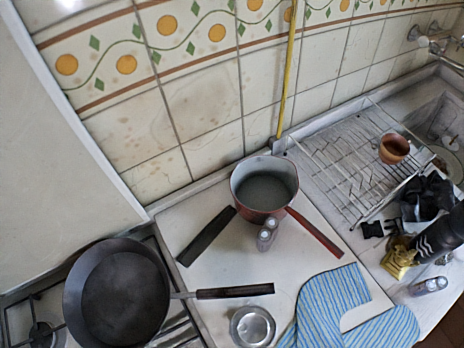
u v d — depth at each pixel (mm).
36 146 306
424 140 925
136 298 470
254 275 497
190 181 615
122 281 491
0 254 381
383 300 443
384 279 481
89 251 496
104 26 275
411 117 834
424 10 594
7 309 470
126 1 267
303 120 686
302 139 713
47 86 265
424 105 830
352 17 487
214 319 448
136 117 405
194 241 543
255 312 362
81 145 349
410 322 407
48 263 478
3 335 429
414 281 469
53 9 225
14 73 229
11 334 434
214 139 552
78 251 509
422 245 454
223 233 556
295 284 481
